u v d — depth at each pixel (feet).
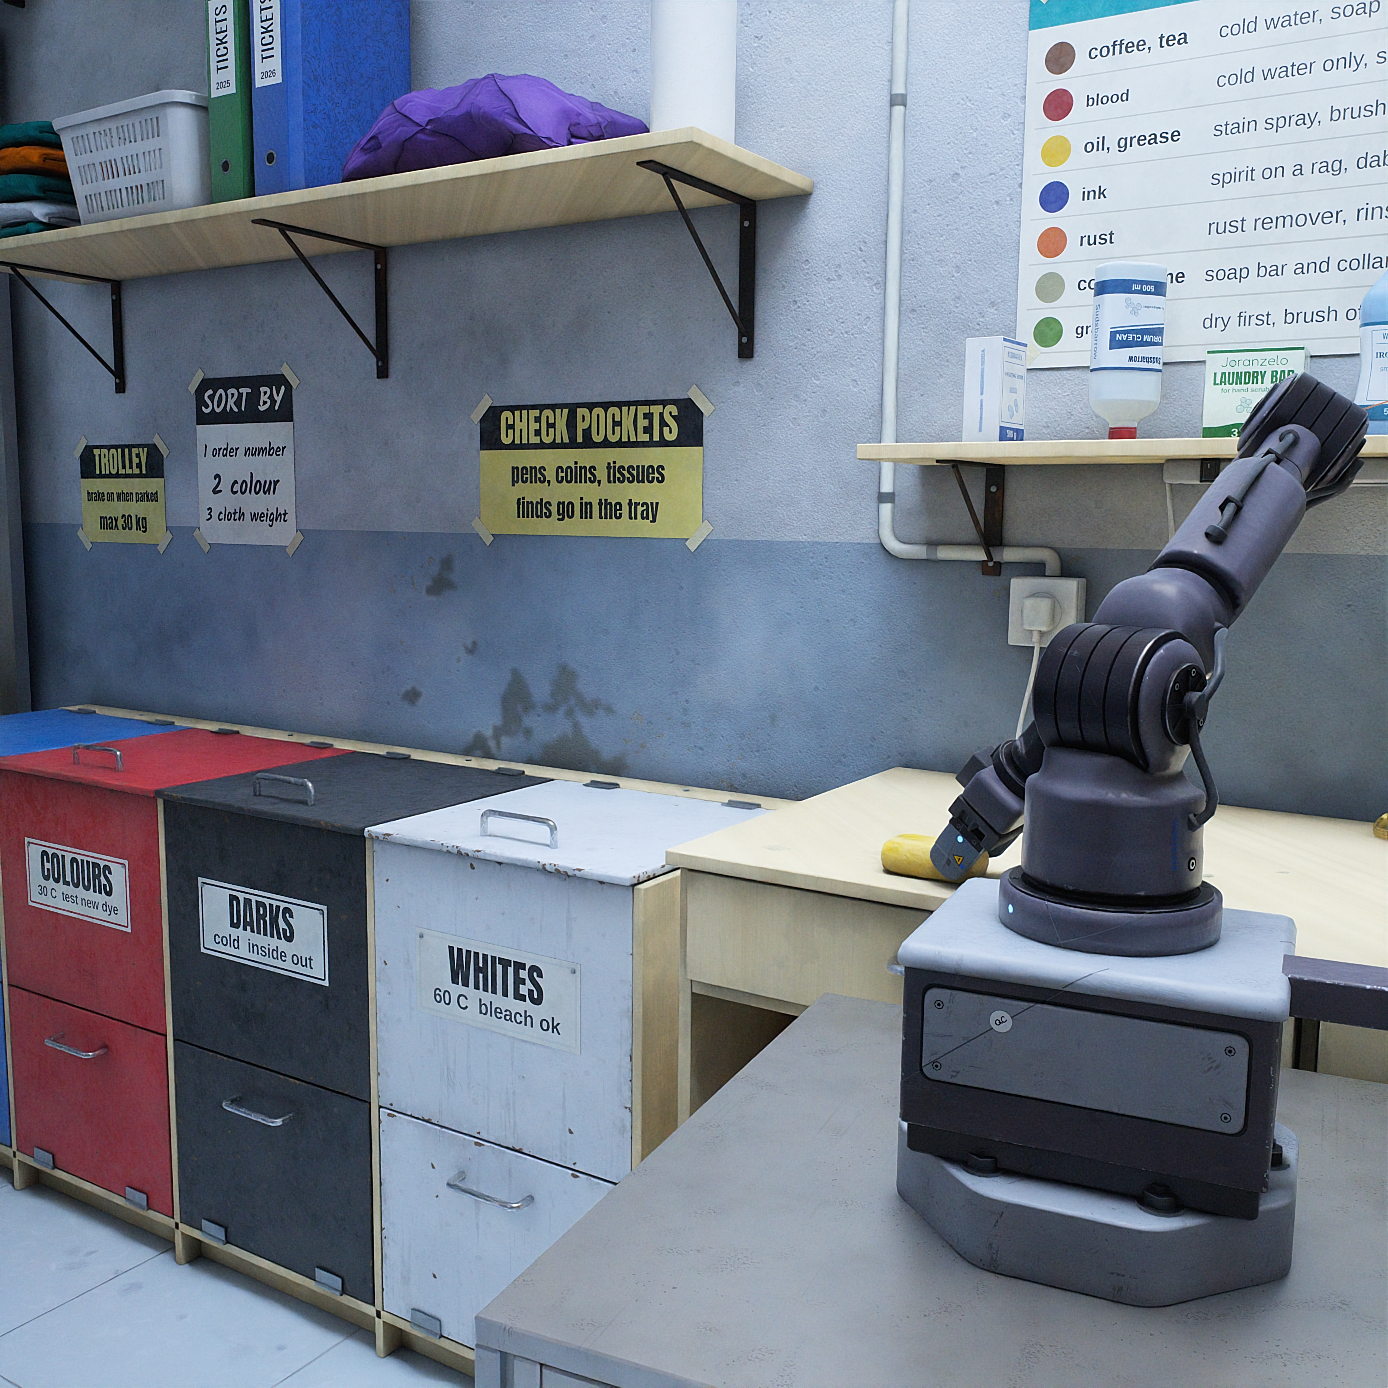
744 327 6.259
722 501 6.436
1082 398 5.498
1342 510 5.038
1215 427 4.918
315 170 6.563
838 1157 2.964
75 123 7.239
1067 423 5.540
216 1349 6.129
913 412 5.885
